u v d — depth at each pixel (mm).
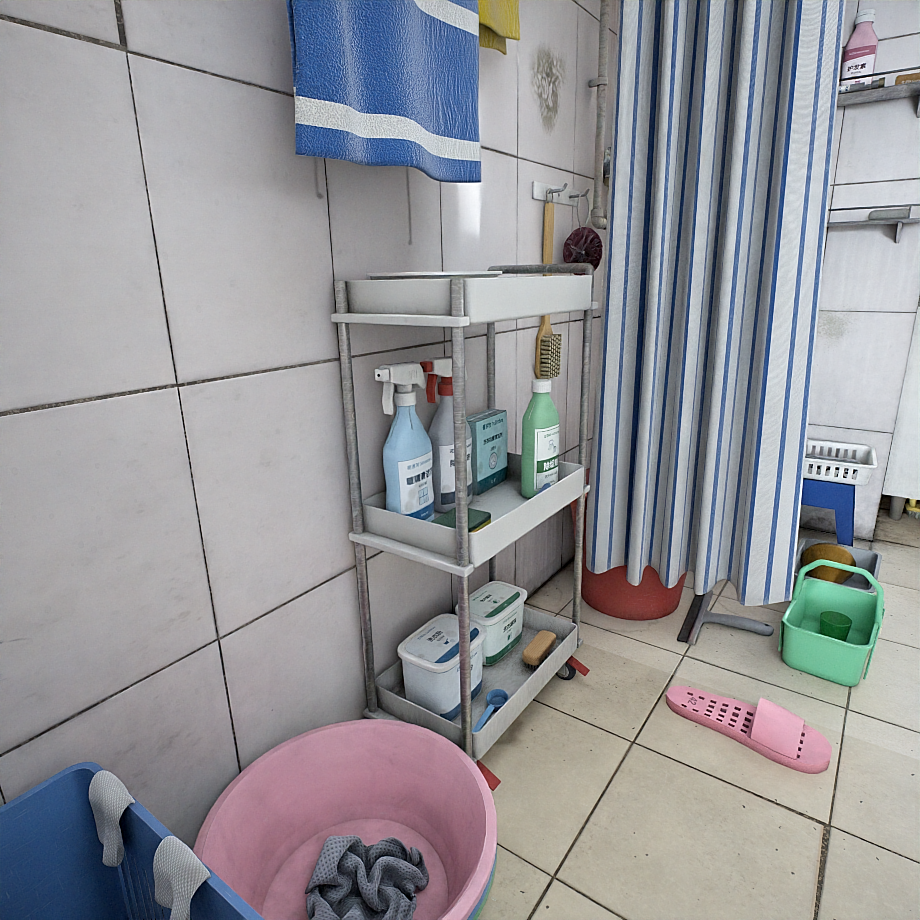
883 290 1620
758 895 778
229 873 715
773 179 985
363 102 685
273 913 743
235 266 719
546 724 1089
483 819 726
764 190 1005
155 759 732
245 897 729
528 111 1181
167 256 651
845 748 1017
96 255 594
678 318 1121
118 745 690
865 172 1579
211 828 719
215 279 701
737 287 1012
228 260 711
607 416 1176
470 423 1051
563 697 1157
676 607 1445
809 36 851
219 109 672
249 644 824
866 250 1620
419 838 841
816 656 1182
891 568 1624
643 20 979
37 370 568
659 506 1255
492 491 1106
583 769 987
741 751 1016
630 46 974
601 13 1308
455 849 787
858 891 779
